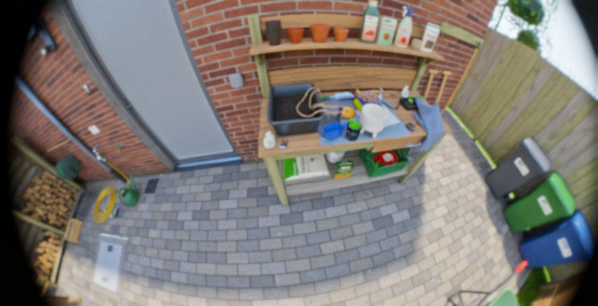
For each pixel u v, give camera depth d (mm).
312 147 862
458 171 1724
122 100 930
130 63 763
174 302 858
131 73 825
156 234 1240
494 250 1014
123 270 897
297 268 1183
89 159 1150
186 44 836
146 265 1011
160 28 686
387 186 1651
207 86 1026
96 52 539
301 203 1558
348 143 879
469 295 812
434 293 923
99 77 663
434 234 1277
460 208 1409
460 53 1014
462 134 2176
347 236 1351
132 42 659
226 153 1844
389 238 1311
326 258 1235
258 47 781
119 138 1110
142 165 1515
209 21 690
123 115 989
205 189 1625
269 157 884
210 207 1499
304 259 1232
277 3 702
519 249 901
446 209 1425
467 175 1675
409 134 926
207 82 1001
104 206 1308
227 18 708
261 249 1276
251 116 1337
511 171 1155
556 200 533
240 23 753
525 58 876
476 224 1256
